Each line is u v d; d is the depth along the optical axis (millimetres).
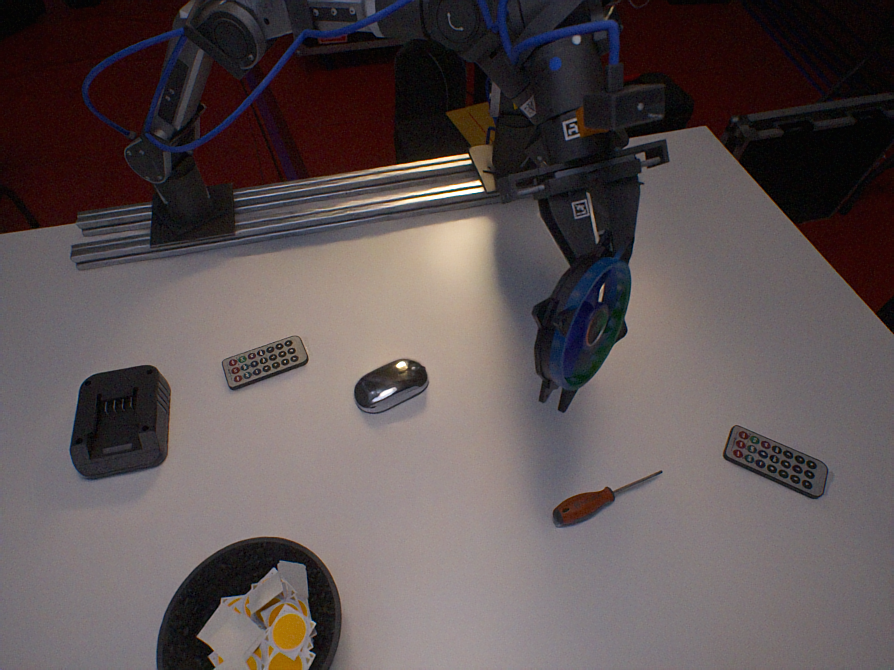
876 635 614
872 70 2849
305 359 815
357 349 835
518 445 743
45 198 2328
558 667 596
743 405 777
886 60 2892
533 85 491
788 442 745
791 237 965
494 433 754
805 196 2207
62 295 898
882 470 722
